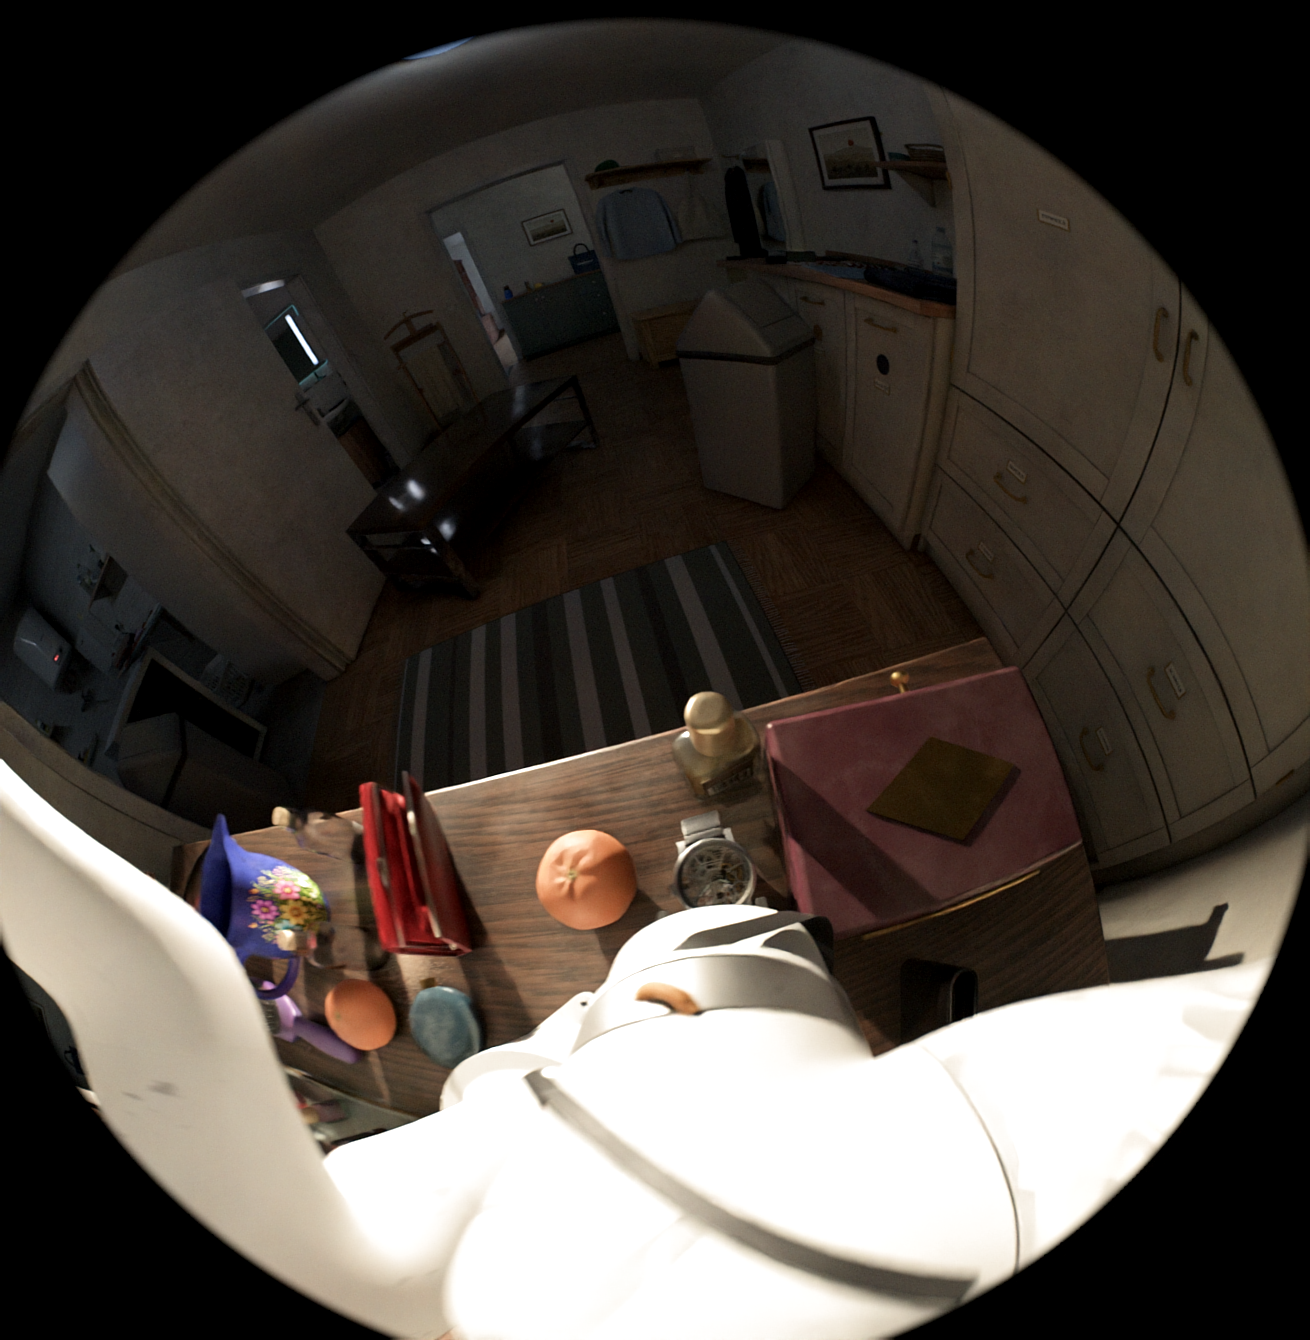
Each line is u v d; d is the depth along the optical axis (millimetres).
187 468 713
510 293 2960
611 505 1724
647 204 1541
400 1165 59
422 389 2426
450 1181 62
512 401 1695
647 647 1296
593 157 1124
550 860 241
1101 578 482
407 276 1691
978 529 867
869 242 919
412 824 241
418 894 233
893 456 1034
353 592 1698
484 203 2003
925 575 1186
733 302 852
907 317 618
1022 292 290
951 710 201
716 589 1343
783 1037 57
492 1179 72
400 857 249
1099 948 140
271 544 1196
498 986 250
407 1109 200
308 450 1328
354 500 1683
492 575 1688
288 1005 247
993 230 214
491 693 1363
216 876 231
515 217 2276
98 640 1187
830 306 885
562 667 1339
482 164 992
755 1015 63
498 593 1616
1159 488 243
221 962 61
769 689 1131
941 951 194
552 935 263
